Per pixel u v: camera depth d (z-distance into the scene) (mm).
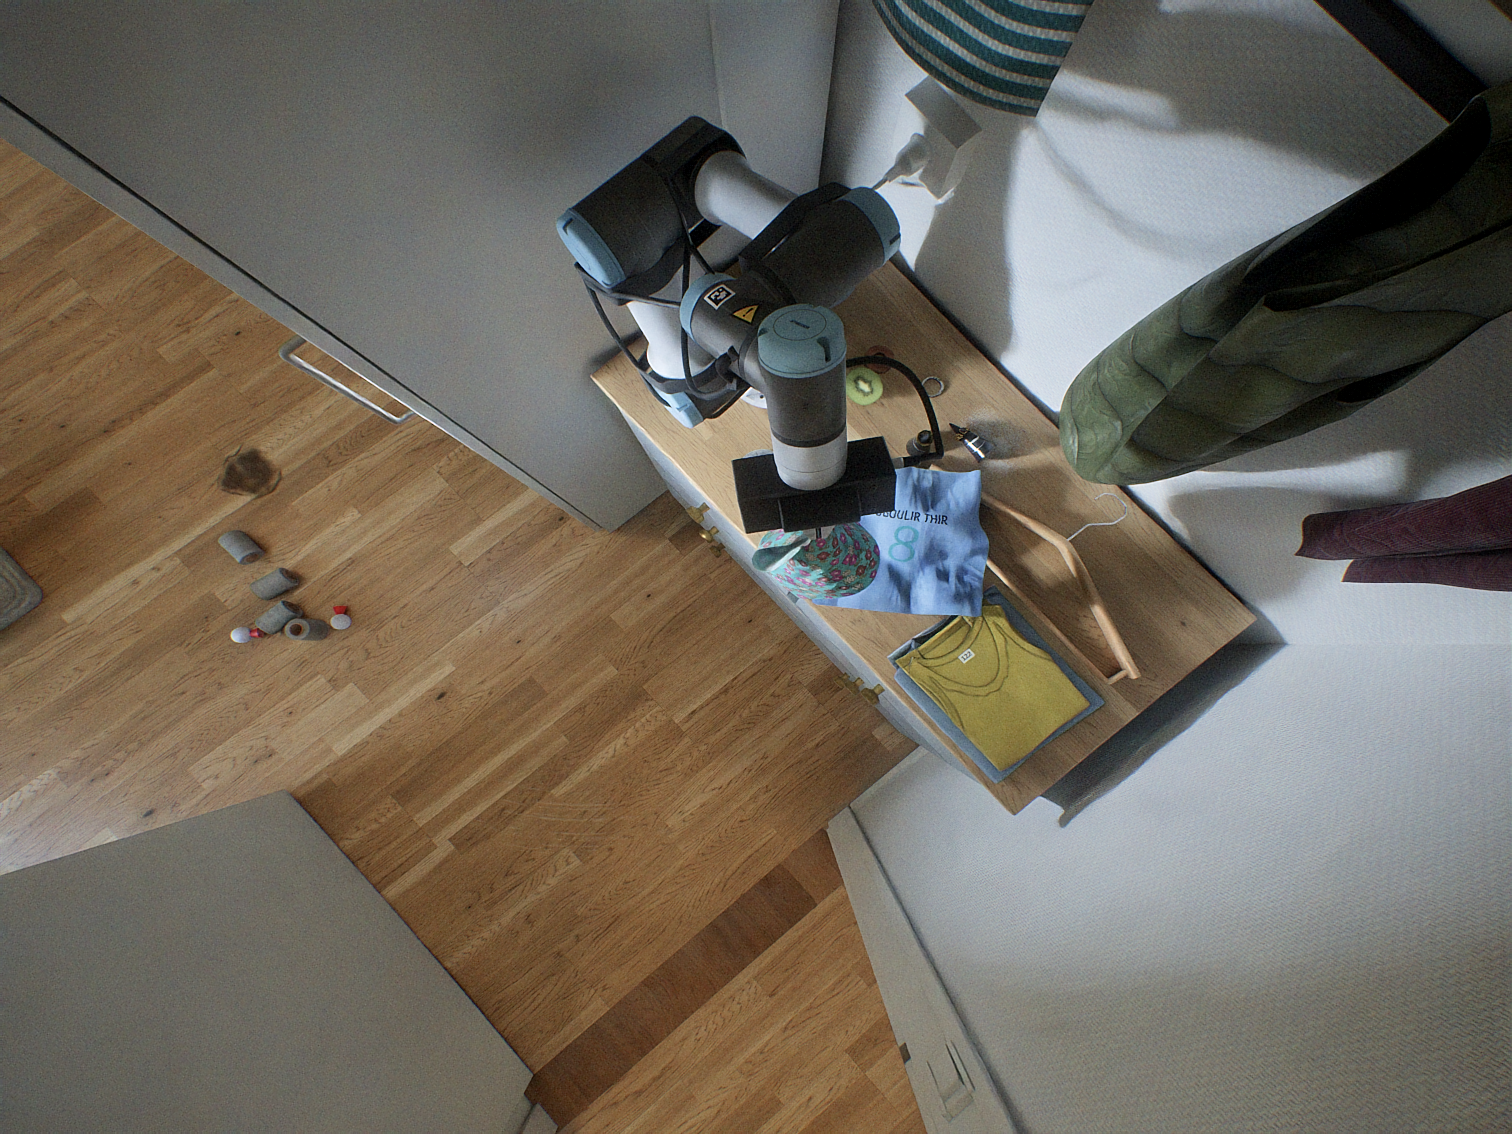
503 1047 1779
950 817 1361
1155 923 759
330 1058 1404
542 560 1923
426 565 1920
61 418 1952
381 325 745
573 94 670
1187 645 1051
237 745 1875
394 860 1850
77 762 1871
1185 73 598
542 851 1853
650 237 689
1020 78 619
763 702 1890
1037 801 1172
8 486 1934
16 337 1971
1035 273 896
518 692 1890
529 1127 1718
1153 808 937
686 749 1878
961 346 1092
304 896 1641
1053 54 591
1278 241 510
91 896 1286
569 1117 1795
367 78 540
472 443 1059
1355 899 628
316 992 1484
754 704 1890
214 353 1970
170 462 1943
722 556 1926
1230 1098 556
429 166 631
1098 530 1066
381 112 567
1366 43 483
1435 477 692
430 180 643
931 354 1090
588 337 1022
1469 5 444
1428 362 497
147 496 1934
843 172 1062
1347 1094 505
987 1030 796
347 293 685
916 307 1097
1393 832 662
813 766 1875
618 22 642
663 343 817
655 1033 1810
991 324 1045
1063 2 548
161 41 448
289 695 1887
